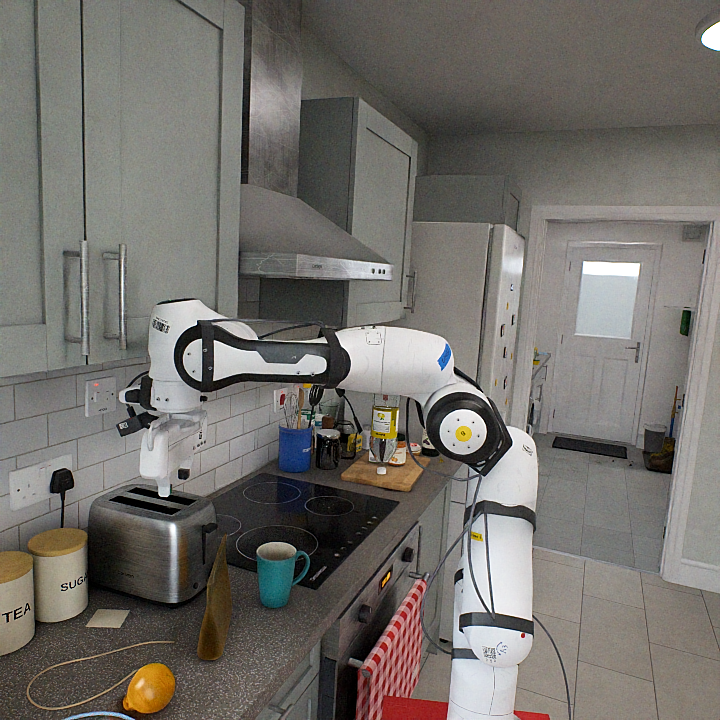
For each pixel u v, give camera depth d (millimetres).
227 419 1862
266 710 1103
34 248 820
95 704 928
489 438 837
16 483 1182
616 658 2557
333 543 1515
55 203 834
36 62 790
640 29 1926
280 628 1152
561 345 6333
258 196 1387
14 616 1030
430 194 3018
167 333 916
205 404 1747
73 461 1319
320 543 1511
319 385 917
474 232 2303
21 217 797
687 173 3005
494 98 2731
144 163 992
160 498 1317
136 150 972
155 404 938
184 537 1183
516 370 3453
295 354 844
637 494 4631
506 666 868
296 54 1572
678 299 5708
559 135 3224
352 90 2457
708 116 2823
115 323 961
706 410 3097
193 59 1074
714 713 2254
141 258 1009
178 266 1099
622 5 1770
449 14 1894
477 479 917
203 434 1070
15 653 1037
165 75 1014
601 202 3180
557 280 6131
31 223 811
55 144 823
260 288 1948
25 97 783
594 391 6209
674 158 3020
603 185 3167
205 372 827
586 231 5964
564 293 6212
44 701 928
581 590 3115
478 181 2914
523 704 2245
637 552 3604
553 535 3782
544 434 6337
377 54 2270
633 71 2298
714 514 3140
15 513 1198
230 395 1862
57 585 1120
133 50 943
